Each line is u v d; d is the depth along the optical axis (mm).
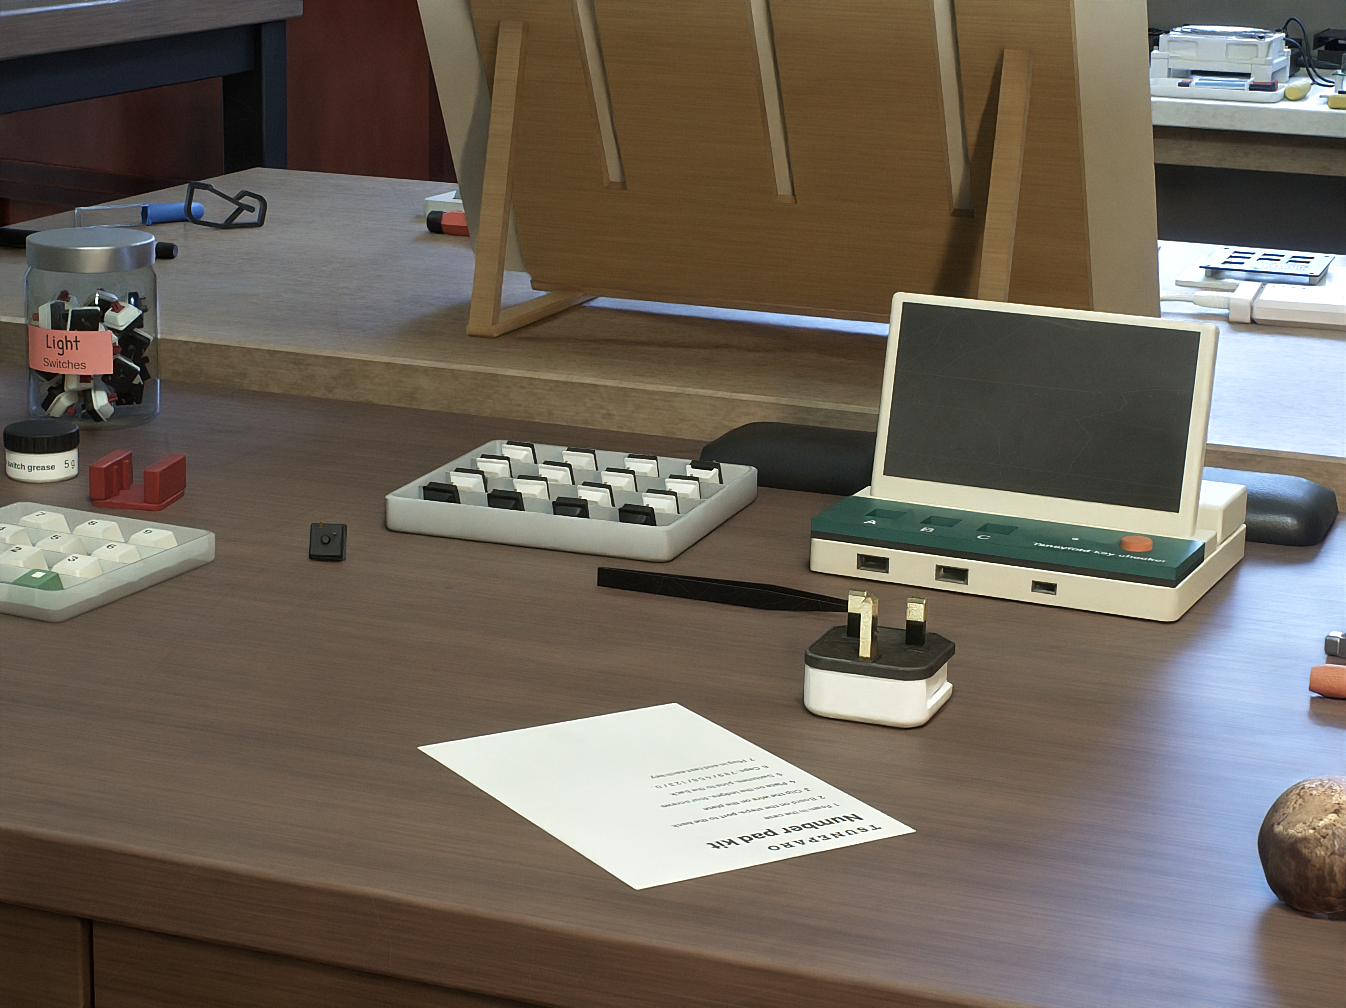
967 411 1241
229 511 1304
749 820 935
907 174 1581
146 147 2662
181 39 2211
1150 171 1535
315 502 1323
